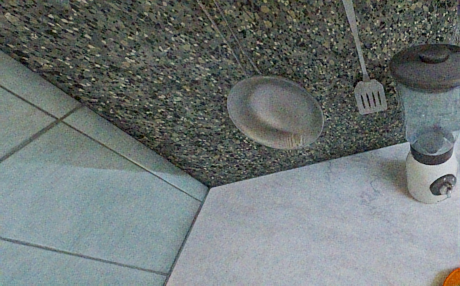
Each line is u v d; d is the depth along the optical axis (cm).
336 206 56.0
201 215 56.0
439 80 27.7
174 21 34.9
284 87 44.0
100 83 38.0
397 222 52.1
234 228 53.0
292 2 37.3
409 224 51.6
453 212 53.2
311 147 62.1
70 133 36.8
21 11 29.9
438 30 47.9
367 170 63.9
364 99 52.1
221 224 54.0
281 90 47.8
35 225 30.9
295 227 52.4
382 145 69.8
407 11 43.4
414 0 42.3
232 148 55.0
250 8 36.4
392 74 30.6
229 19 36.6
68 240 33.6
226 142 53.3
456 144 69.8
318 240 49.9
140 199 44.6
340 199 57.4
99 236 37.2
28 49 32.6
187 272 46.4
